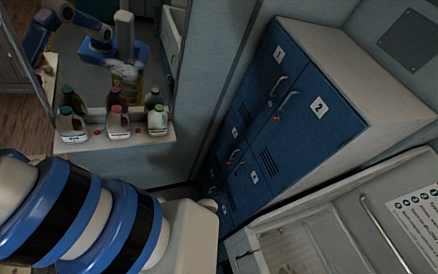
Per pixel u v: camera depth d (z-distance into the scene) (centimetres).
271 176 98.7
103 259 16.6
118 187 20.4
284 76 82.5
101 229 17.4
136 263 18.7
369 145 76.5
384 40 91.6
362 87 71.4
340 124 65.2
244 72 111.8
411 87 84.7
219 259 164.9
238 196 130.8
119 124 95.9
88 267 16.2
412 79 84.2
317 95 71.8
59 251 14.9
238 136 123.9
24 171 14.9
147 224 19.5
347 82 70.0
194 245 23.6
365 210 125.3
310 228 168.2
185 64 95.1
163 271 21.4
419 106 77.5
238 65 106.4
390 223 119.6
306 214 139.1
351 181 101.9
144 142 108.3
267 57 93.7
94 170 138.9
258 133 106.2
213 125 143.0
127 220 18.0
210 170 170.3
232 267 140.9
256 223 112.7
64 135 90.3
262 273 108.9
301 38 81.5
